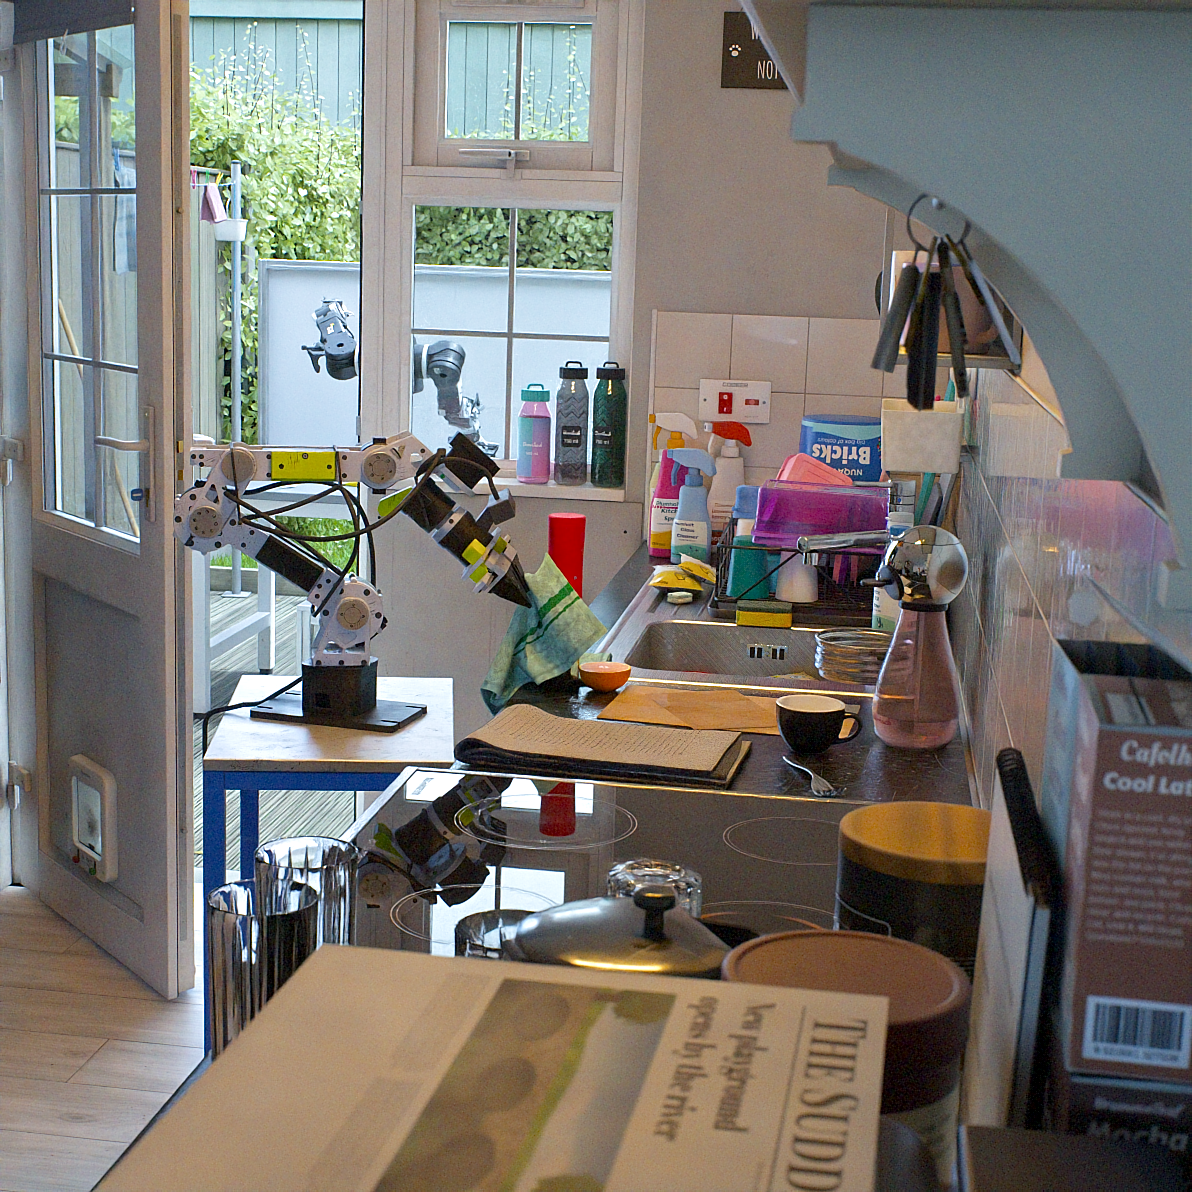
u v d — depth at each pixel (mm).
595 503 3891
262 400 6389
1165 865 620
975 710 2246
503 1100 574
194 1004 3709
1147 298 639
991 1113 752
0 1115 3215
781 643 3027
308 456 2431
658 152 3755
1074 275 642
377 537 3976
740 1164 537
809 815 1968
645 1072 596
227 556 8757
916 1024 712
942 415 2653
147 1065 3428
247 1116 559
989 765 1958
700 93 3722
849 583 3093
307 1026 624
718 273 3779
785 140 3713
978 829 984
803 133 647
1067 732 712
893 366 866
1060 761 725
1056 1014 687
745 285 3775
